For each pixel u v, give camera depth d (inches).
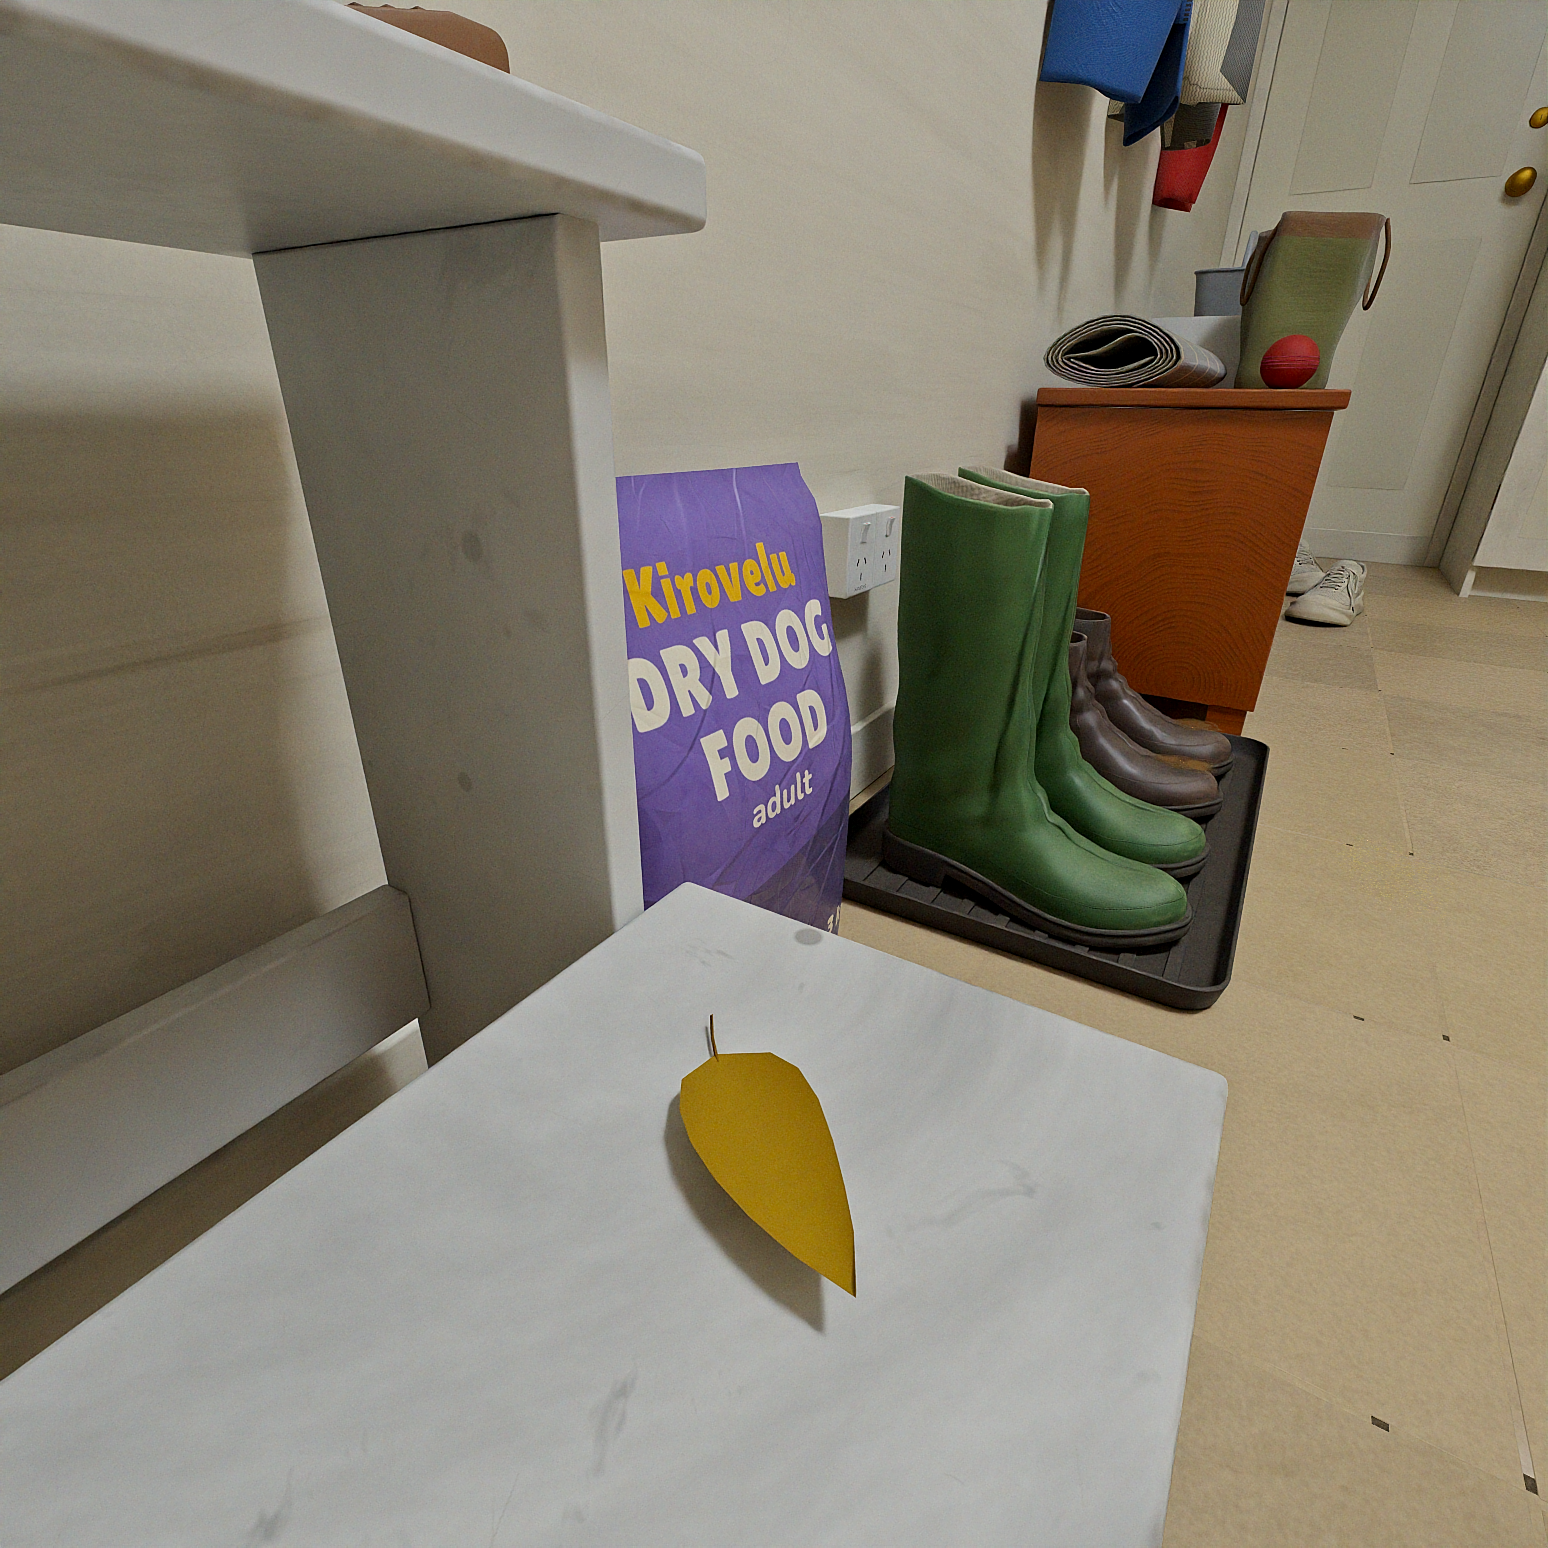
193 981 12.86
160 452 12.87
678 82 20.20
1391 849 35.13
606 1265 7.52
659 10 19.21
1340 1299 17.26
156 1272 7.40
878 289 30.90
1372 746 45.96
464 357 9.96
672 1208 8.06
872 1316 7.14
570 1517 5.82
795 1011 10.70
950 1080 9.65
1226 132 84.79
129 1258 14.84
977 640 27.10
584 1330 6.99
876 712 39.52
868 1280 7.43
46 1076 11.03
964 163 34.68
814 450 29.60
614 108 18.75
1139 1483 6.06
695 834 18.49
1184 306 86.91
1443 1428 15.10
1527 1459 14.69
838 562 31.18
